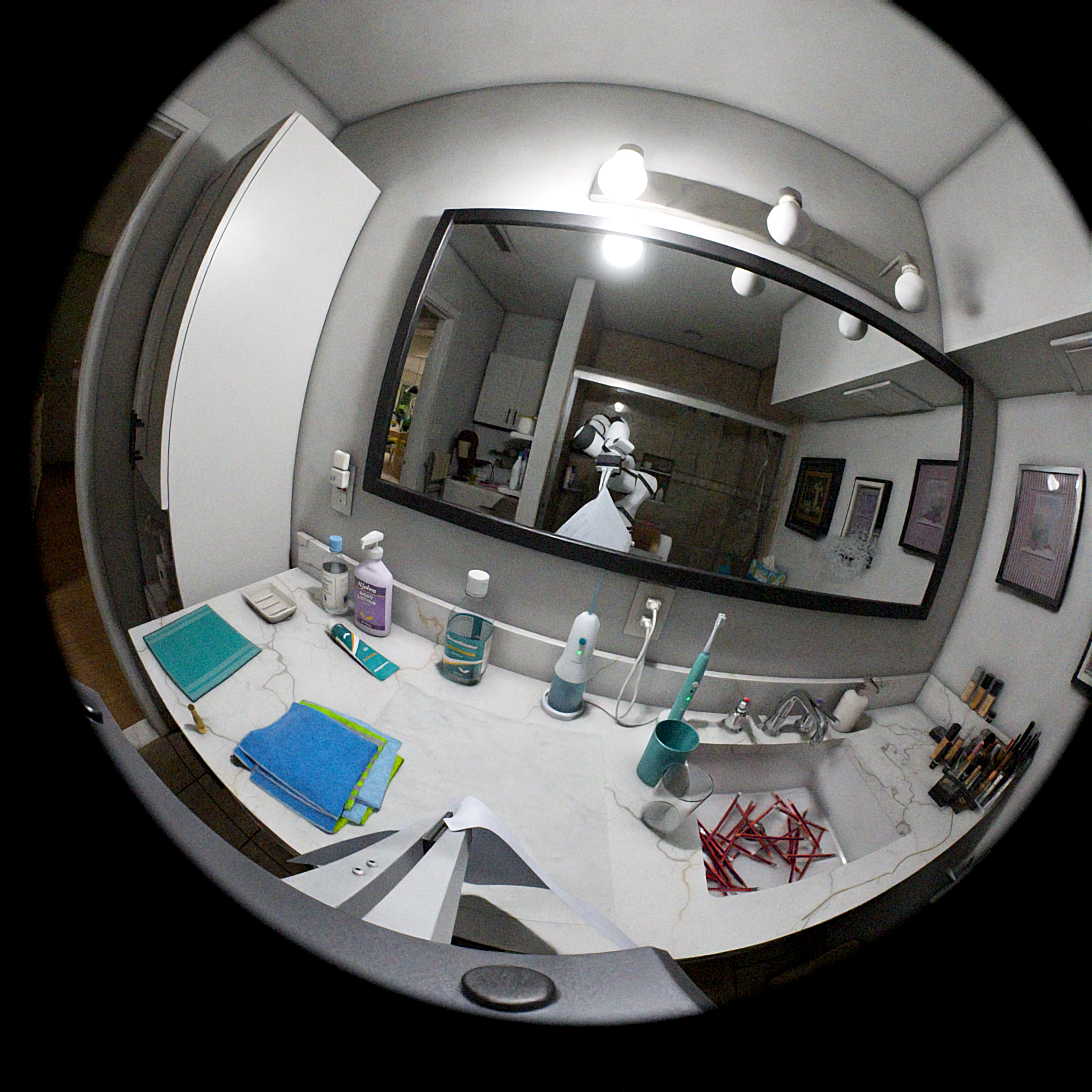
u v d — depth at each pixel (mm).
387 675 474
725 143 533
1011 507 397
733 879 239
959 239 352
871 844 173
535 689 578
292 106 355
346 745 271
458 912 108
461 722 435
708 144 538
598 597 611
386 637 581
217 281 306
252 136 308
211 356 356
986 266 286
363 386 640
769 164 526
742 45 287
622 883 188
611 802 334
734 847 321
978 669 336
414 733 375
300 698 325
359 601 560
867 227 507
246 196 268
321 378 653
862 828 229
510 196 590
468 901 128
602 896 166
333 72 323
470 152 593
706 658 513
